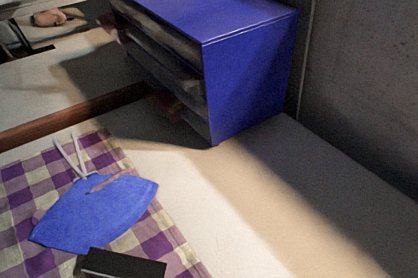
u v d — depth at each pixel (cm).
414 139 31.5
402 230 29.5
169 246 29.2
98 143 40.1
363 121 35.9
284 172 35.3
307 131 40.1
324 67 36.5
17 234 30.9
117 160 37.7
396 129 32.7
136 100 49.2
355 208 31.4
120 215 31.4
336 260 27.6
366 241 28.8
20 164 37.9
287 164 36.1
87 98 45.8
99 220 31.0
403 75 28.9
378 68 30.8
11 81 50.2
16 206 33.3
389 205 31.5
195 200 33.0
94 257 26.9
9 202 33.8
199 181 34.9
